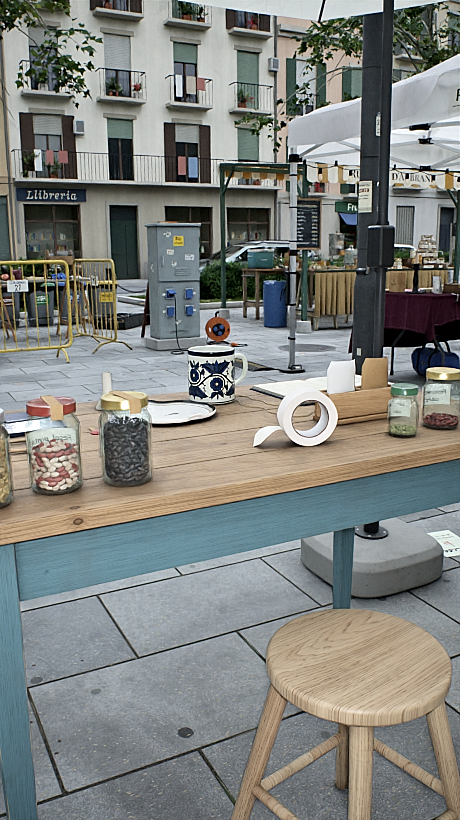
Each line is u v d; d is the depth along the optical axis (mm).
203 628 2002
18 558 901
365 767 966
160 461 1085
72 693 1704
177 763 1464
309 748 1505
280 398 1534
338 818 1311
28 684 1740
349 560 1865
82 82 13950
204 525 1020
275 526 1080
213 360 1455
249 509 1051
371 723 947
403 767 1196
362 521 1160
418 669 1040
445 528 2702
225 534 1040
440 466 1219
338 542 1853
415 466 1131
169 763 1464
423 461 1136
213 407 1401
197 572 2360
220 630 1990
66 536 925
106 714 1625
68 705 1658
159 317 7644
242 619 2049
